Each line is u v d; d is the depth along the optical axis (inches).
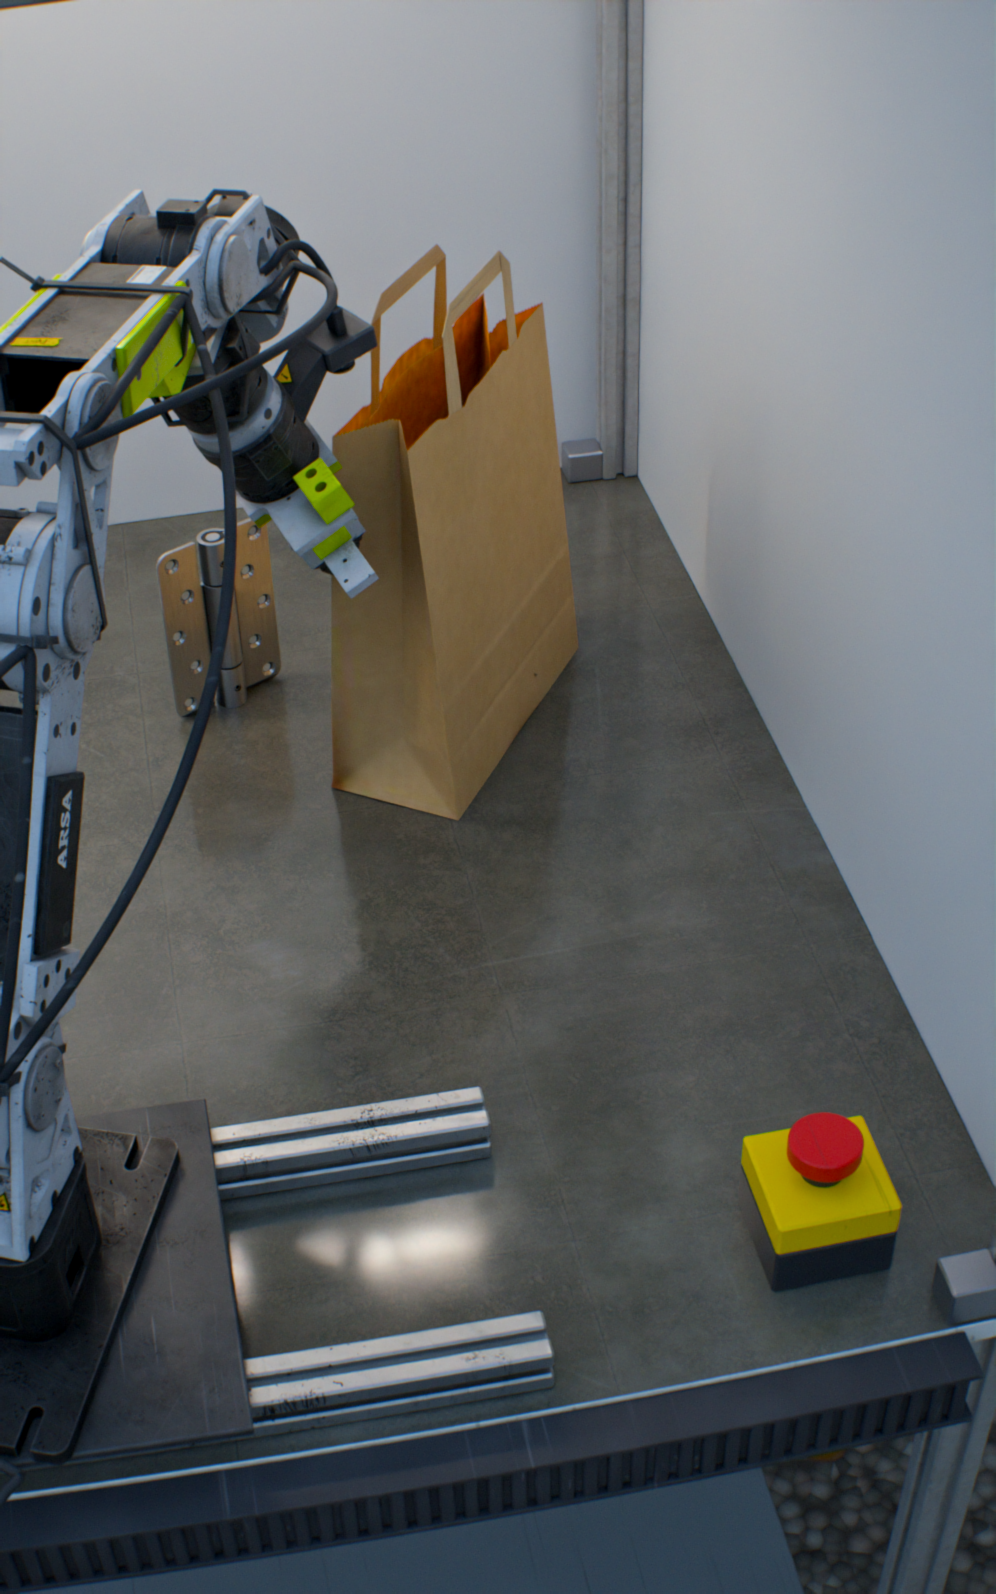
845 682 50.53
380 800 56.02
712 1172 45.46
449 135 61.63
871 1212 41.74
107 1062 48.58
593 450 68.41
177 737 58.48
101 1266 41.50
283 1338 42.21
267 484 47.73
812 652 52.85
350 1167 45.29
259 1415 39.75
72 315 39.27
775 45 48.02
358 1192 45.30
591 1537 67.29
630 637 61.72
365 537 51.65
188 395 36.84
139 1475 39.57
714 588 61.50
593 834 54.67
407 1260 43.77
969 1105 45.76
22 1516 38.93
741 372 55.33
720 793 55.86
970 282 39.04
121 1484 39.61
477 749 55.65
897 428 44.31
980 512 40.44
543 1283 43.19
